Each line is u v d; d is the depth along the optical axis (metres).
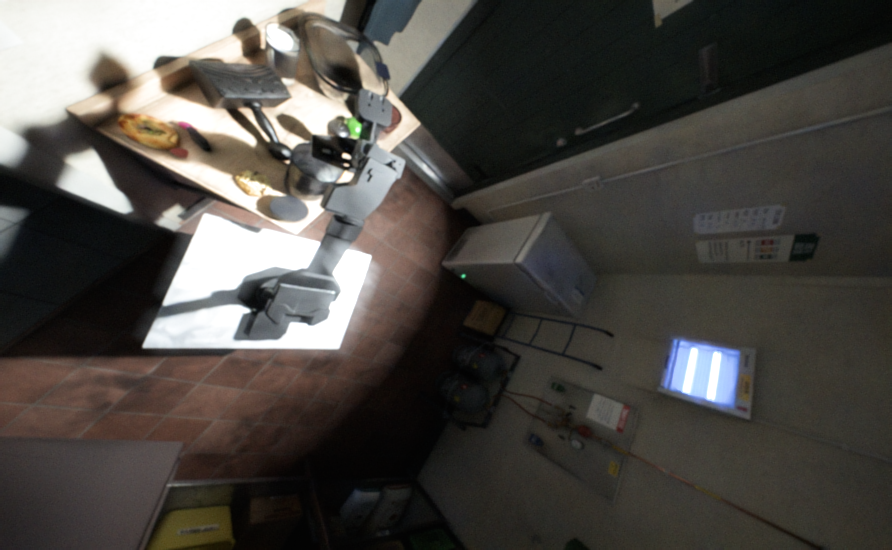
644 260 1.821
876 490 0.892
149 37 0.405
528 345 1.960
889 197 0.918
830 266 1.279
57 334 0.955
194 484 1.081
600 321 1.931
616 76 0.992
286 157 0.592
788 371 1.199
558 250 1.684
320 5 0.611
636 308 1.833
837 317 1.221
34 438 0.850
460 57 1.145
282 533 1.168
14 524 0.626
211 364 1.242
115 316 1.040
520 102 1.230
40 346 0.934
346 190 0.324
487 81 1.198
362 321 1.719
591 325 1.953
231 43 0.514
